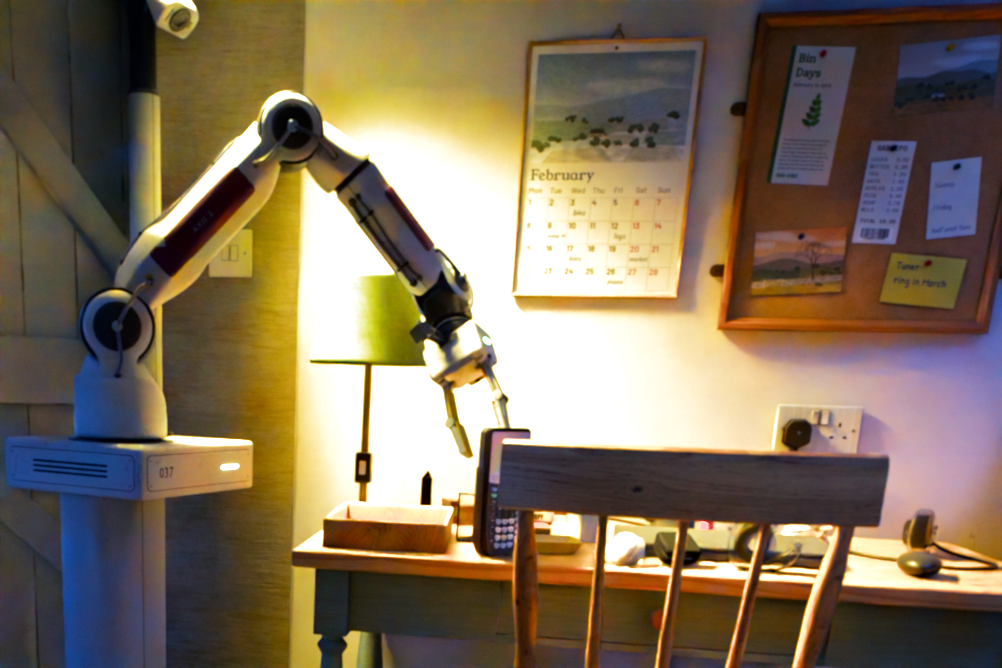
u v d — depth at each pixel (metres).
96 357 1.643
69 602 1.748
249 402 2.129
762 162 1.851
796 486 1.225
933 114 1.788
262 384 2.115
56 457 1.656
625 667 2.120
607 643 1.591
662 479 1.240
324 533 1.630
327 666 1.684
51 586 2.425
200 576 2.240
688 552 1.544
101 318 1.613
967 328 1.844
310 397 2.105
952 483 1.927
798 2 1.793
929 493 1.938
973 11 1.735
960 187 1.805
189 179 2.045
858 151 1.820
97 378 1.634
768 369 1.938
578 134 1.896
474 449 2.070
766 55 1.811
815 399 1.935
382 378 2.070
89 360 1.654
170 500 2.211
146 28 1.723
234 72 1.982
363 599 1.645
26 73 2.146
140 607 1.741
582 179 1.913
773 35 1.803
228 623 2.254
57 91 2.204
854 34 1.781
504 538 1.595
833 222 1.853
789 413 1.938
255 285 2.070
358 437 2.107
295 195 2.015
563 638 1.609
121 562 1.706
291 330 2.078
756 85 1.814
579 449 1.264
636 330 1.963
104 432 1.652
